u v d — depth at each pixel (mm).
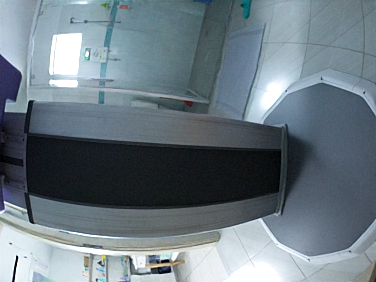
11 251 625
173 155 293
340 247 159
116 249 821
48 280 772
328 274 238
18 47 959
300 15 475
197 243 1008
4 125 176
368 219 118
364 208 138
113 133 260
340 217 193
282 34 623
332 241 188
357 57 261
